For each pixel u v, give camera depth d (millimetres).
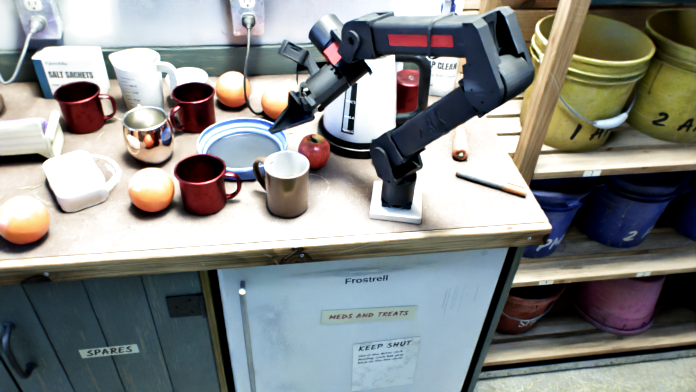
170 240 971
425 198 1085
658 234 1663
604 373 1858
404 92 1261
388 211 1029
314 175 1123
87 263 930
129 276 997
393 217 1026
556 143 1309
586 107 1227
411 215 1024
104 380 1187
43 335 1066
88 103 1155
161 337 1121
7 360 1099
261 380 1273
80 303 1024
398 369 1323
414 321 1209
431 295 1158
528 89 1320
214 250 958
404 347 1266
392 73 1102
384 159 966
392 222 1031
